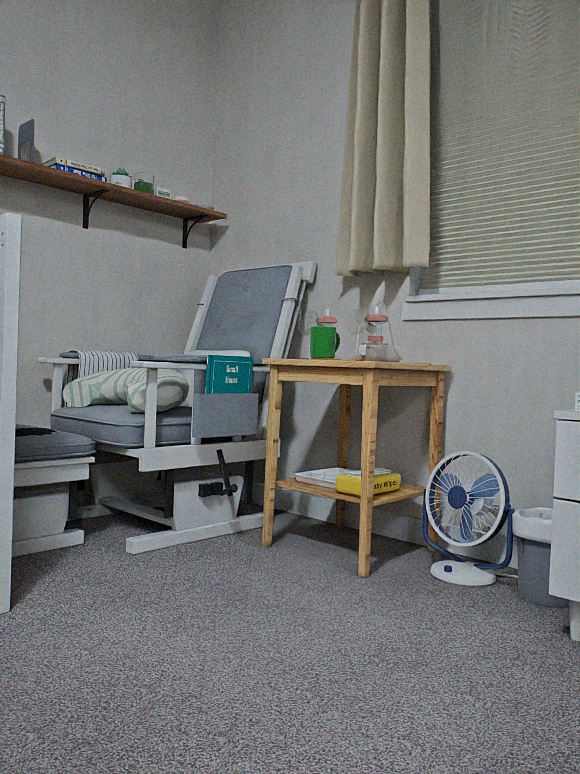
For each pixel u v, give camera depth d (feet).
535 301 6.456
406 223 6.953
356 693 3.912
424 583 5.995
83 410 7.264
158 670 4.107
